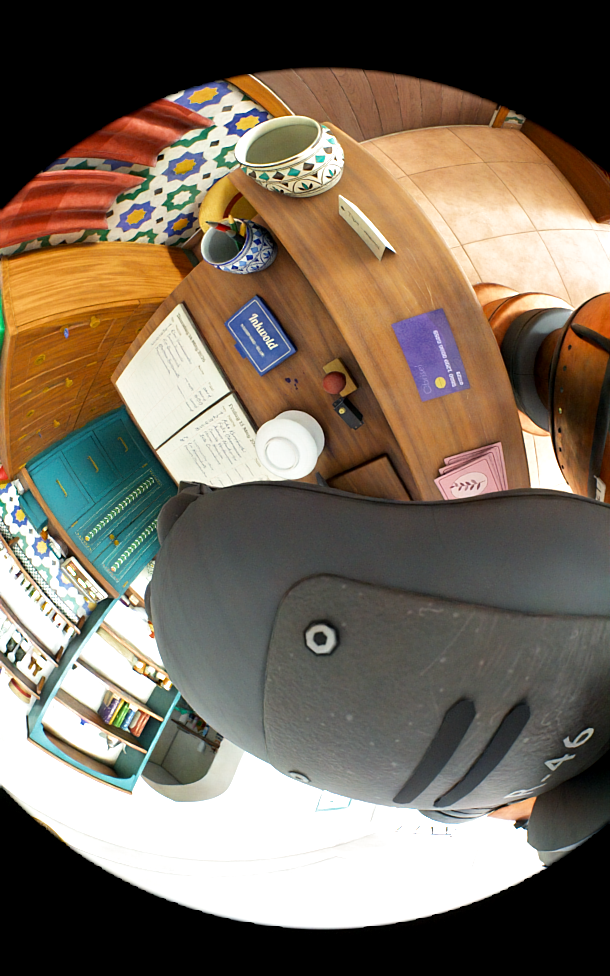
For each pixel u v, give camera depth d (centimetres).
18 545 87.8
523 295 38.6
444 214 55.7
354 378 39.0
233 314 36.6
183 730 280.0
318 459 49.0
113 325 58.3
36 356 37.4
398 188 12.7
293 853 107.5
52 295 29.8
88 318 44.6
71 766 38.3
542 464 103.8
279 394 43.5
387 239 17.0
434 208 55.1
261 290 33.4
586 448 18.8
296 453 38.6
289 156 10.8
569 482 26.5
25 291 20.9
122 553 126.6
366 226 14.6
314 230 17.7
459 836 141.8
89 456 116.8
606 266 34.5
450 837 147.1
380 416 41.5
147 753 84.8
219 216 59.2
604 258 32.2
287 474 42.3
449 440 27.5
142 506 146.0
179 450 54.9
